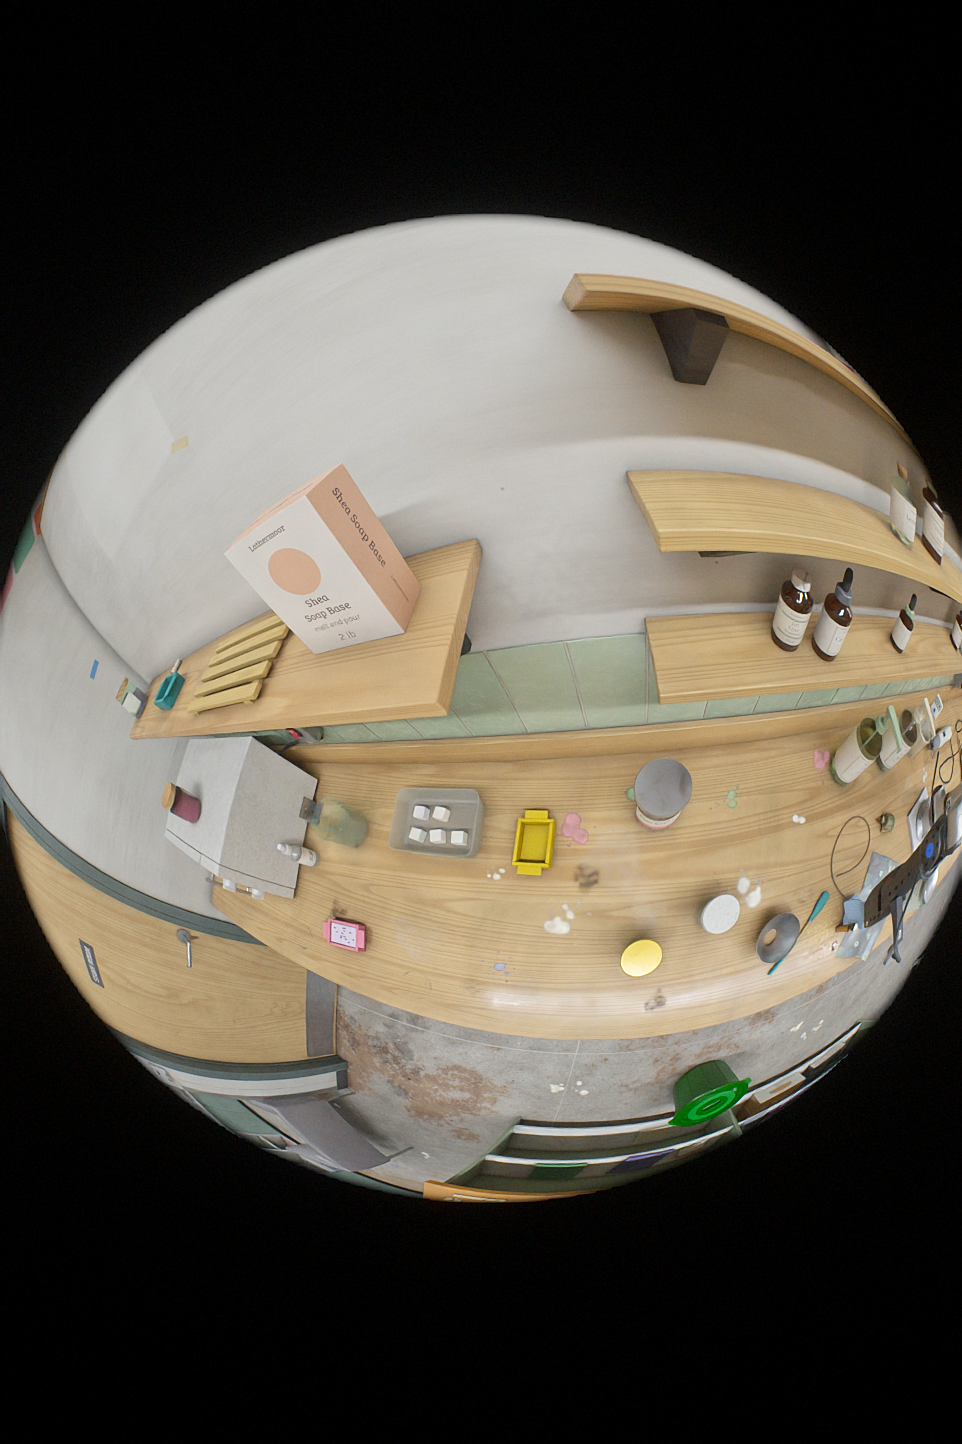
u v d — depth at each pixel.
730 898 0.410
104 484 0.146
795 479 0.187
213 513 0.300
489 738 0.725
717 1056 0.592
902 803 0.308
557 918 0.577
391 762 0.878
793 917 0.351
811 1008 0.449
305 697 0.307
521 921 0.595
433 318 0.131
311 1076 0.753
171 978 0.500
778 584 0.314
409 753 0.813
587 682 0.544
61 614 0.309
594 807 0.671
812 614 0.322
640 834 0.610
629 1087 0.667
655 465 0.245
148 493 0.226
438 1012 0.519
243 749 0.711
